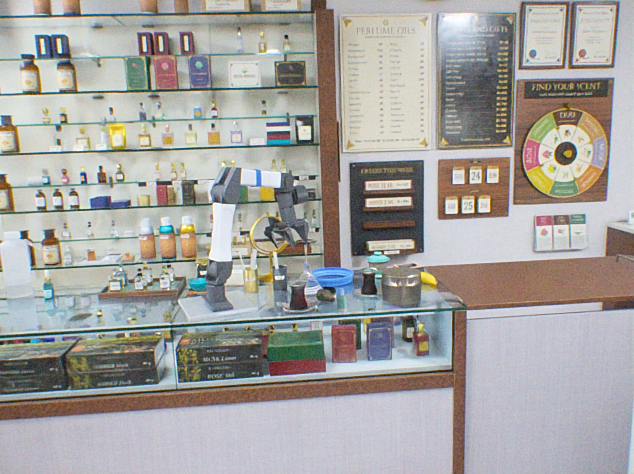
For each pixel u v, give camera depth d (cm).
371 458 184.2
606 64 315.6
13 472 172.5
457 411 183.6
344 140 308.1
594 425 193.4
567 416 191.6
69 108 291.7
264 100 301.2
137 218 306.0
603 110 320.4
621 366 190.1
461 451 186.6
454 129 313.3
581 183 324.4
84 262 283.5
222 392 174.0
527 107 315.5
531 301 180.5
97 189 300.9
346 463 183.6
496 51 307.5
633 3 312.2
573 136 318.6
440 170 317.2
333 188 287.3
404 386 180.0
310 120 285.8
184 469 178.1
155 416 173.8
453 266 230.2
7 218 298.9
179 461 177.4
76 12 264.1
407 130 310.7
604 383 190.7
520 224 329.9
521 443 191.8
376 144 310.4
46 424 170.7
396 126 309.6
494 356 184.6
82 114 293.0
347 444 182.3
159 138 299.3
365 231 319.4
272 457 180.5
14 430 170.0
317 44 273.2
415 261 327.5
